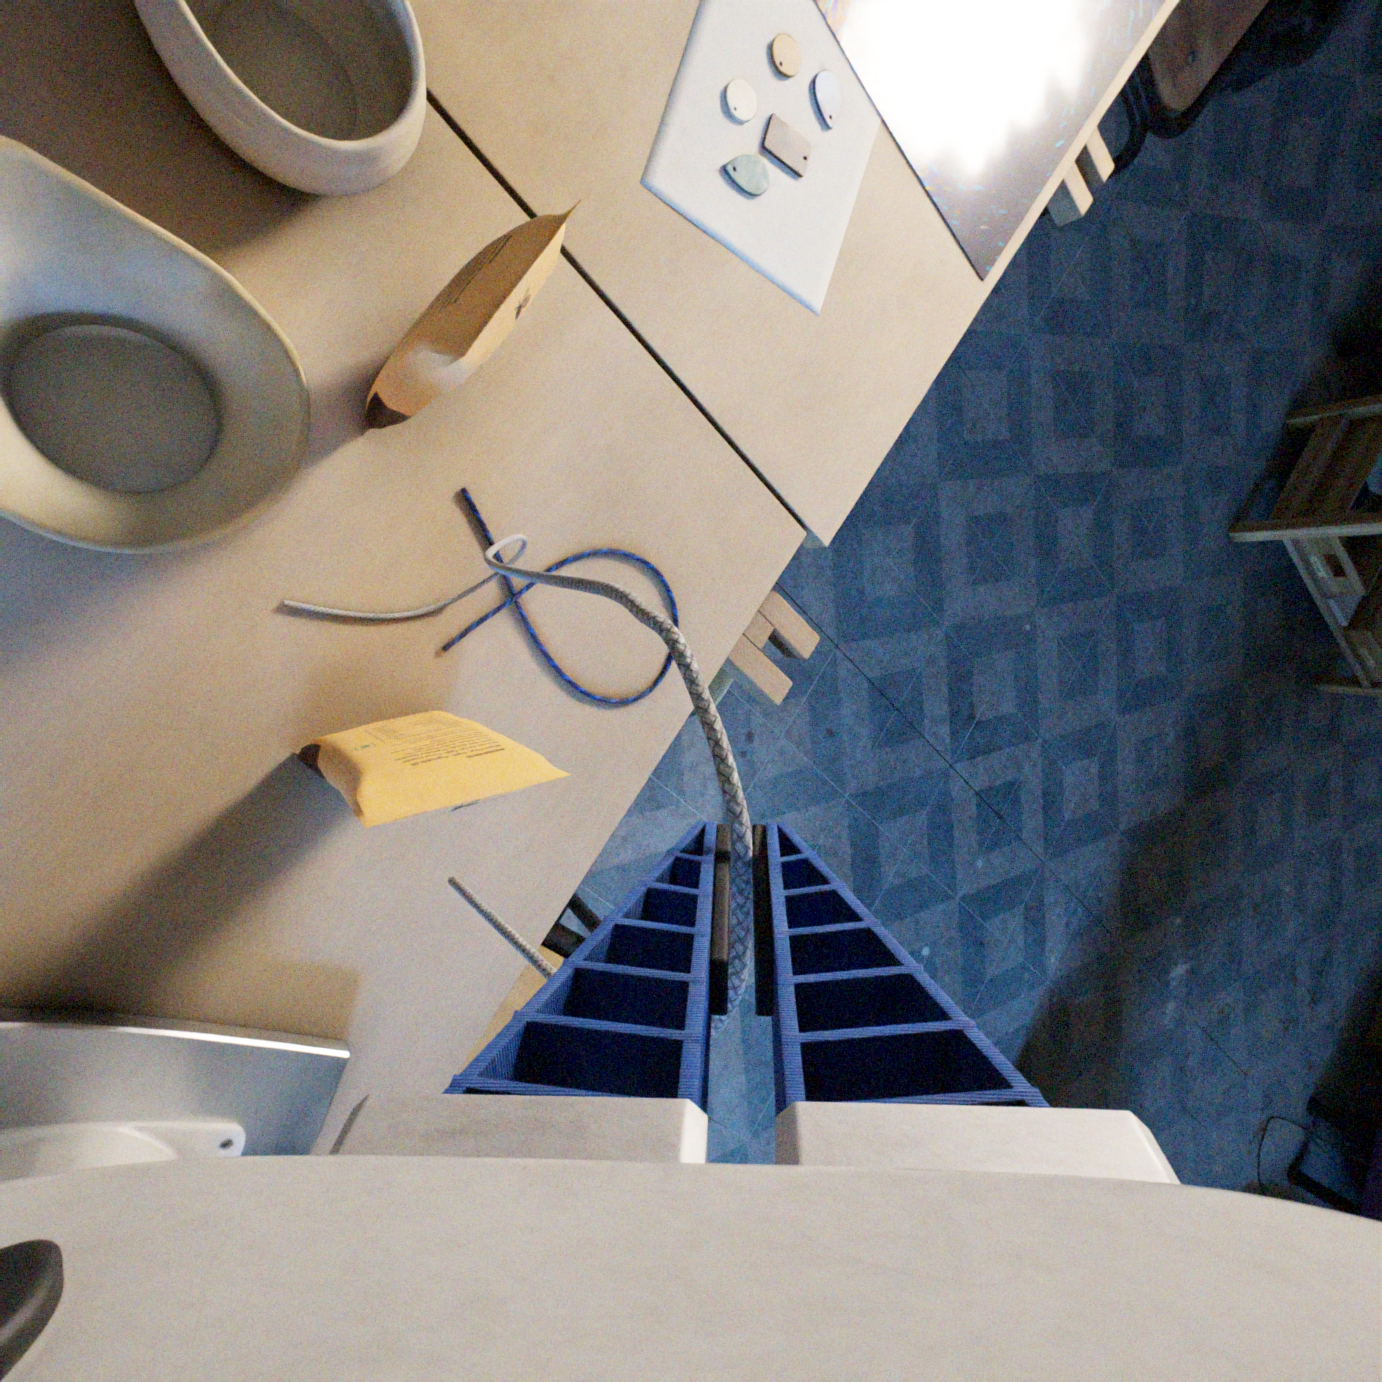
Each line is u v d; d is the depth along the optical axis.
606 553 0.538
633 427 0.541
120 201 0.401
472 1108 0.067
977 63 0.668
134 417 0.402
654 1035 0.079
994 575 1.983
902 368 0.655
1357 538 2.552
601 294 0.527
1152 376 2.238
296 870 0.458
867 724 1.813
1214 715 2.528
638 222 0.532
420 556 0.479
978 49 0.667
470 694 0.500
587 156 0.512
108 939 0.418
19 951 0.402
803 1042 0.078
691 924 0.108
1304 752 2.829
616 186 0.523
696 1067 0.075
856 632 1.777
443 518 0.484
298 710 0.453
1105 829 2.288
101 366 0.395
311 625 0.453
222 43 0.413
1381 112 2.611
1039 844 2.147
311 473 0.447
